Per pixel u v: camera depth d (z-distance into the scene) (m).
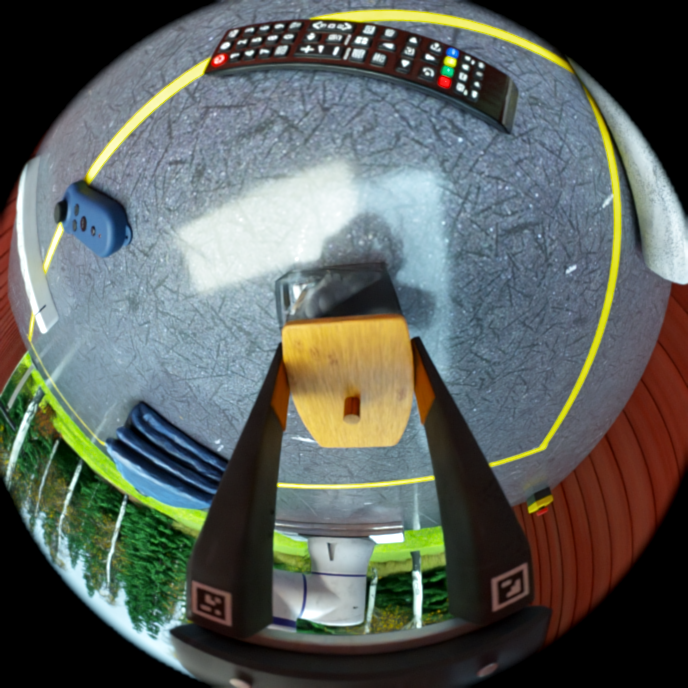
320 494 0.390
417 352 0.108
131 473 0.245
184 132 0.090
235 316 0.177
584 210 0.095
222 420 0.265
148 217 0.126
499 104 0.059
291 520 0.572
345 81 0.077
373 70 0.060
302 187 0.121
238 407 0.245
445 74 0.055
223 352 0.199
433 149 0.101
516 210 0.114
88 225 0.100
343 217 0.132
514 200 0.110
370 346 0.096
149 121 0.074
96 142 0.063
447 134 0.093
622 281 0.116
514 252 0.131
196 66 0.051
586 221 0.100
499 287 0.148
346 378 0.107
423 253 0.141
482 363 0.190
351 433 0.133
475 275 0.145
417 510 0.452
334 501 0.413
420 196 0.120
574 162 0.075
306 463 0.311
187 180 0.113
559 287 0.139
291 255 0.147
